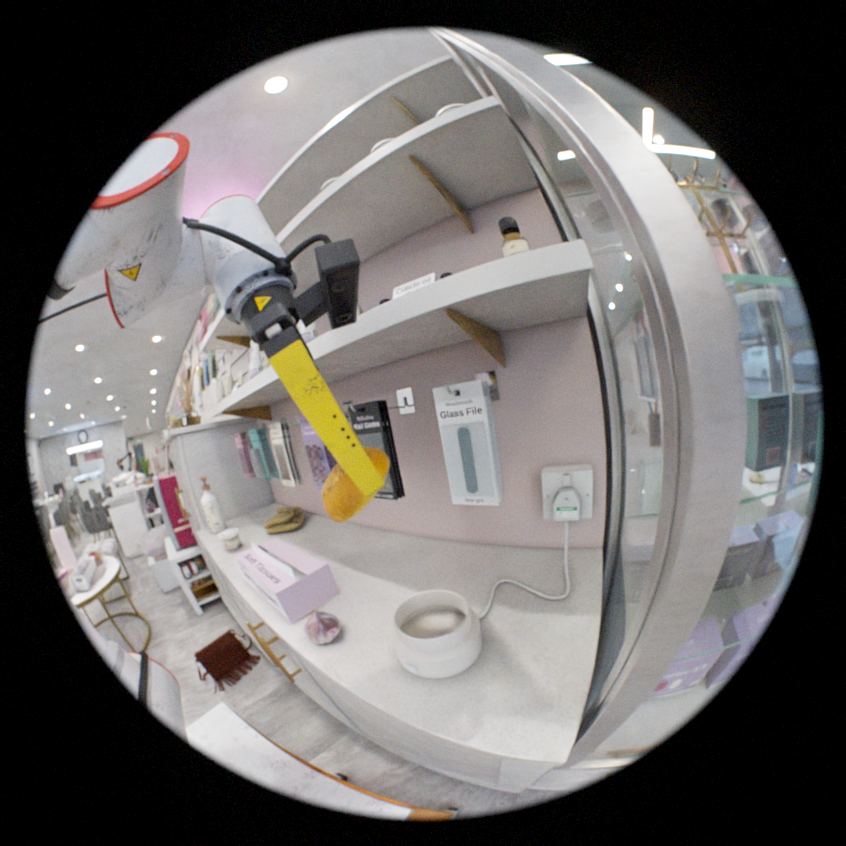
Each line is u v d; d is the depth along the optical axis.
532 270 0.199
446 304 0.249
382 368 0.600
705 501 0.067
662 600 0.078
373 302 0.586
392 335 0.363
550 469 0.418
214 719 0.138
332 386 0.703
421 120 0.324
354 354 0.436
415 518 0.619
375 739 0.392
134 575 1.223
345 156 0.409
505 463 0.483
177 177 0.058
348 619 0.344
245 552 0.453
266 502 1.031
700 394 0.066
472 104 0.165
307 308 0.205
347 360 0.472
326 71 0.239
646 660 0.077
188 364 2.132
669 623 0.073
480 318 0.342
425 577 0.447
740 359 0.053
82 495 2.399
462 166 0.295
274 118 0.390
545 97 0.060
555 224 0.350
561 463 0.426
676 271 0.062
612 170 0.061
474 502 0.387
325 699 0.419
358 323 0.313
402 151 0.251
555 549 0.443
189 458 0.762
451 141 0.236
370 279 0.581
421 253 0.500
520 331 0.429
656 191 0.053
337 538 0.660
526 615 0.299
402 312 0.277
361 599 0.397
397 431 0.605
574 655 0.200
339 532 0.698
